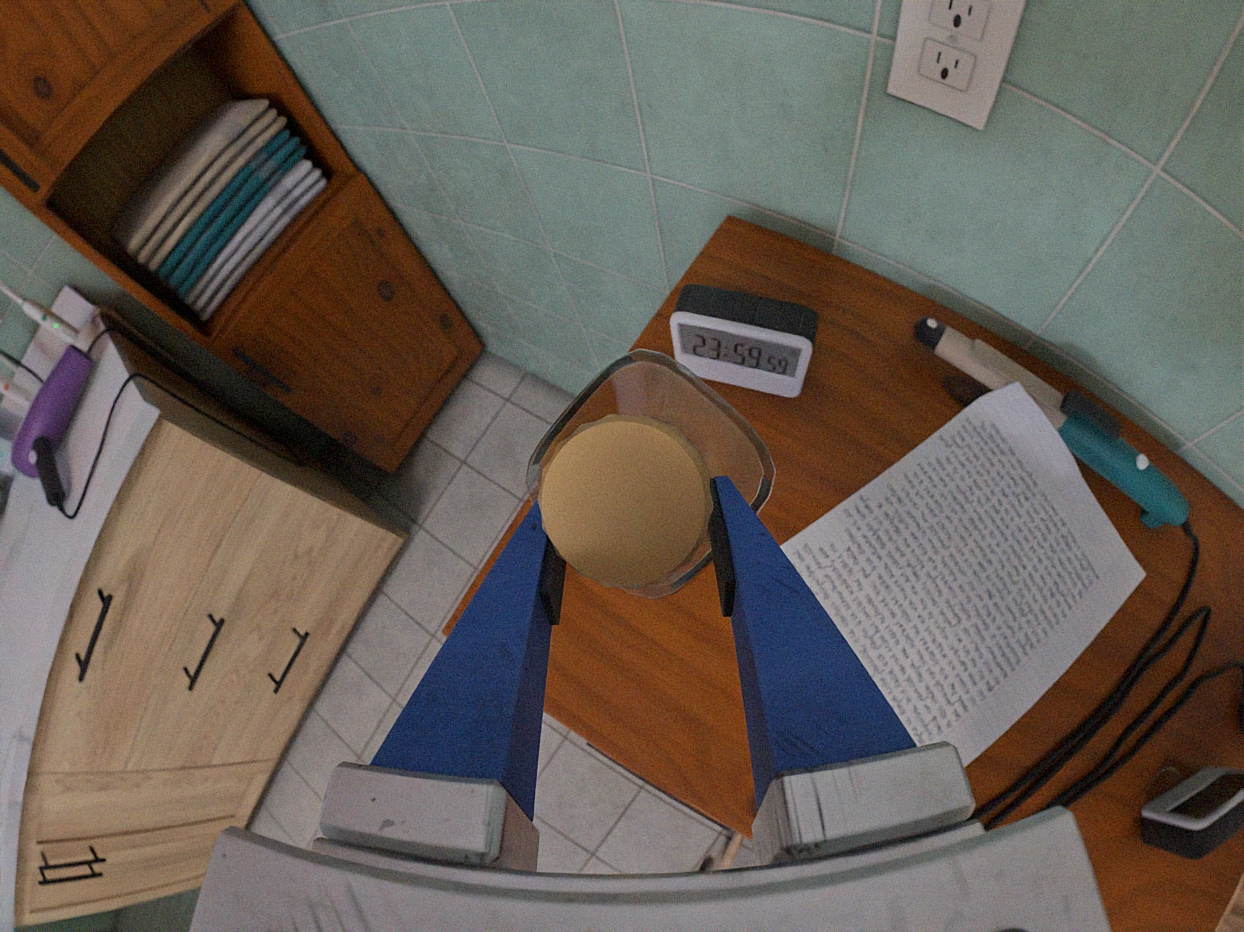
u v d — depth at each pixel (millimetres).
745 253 449
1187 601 270
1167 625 266
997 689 294
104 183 532
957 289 376
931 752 55
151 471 537
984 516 337
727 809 303
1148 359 277
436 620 1188
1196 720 233
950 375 378
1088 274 269
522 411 1339
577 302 838
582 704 344
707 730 325
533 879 50
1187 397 266
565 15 330
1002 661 299
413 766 63
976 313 383
